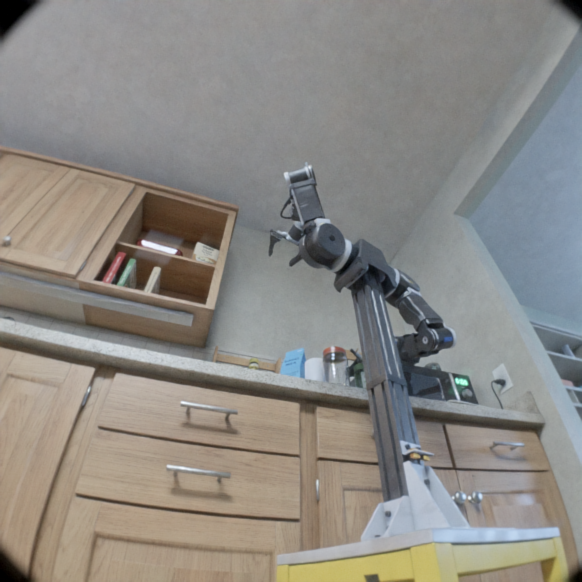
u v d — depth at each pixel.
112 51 1.591
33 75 1.629
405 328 2.231
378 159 2.056
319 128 1.922
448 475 0.927
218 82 1.734
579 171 2.067
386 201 2.266
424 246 2.232
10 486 0.581
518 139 1.670
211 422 0.818
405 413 0.674
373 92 1.778
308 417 0.936
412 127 1.912
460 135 1.938
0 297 1.370
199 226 2.013
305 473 0.829
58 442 0.668
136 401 0.789
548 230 2.422
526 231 2.433
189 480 0.714
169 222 1.990
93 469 0.661
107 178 1.752
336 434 0.906
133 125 1.881
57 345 0.783
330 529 0.738
